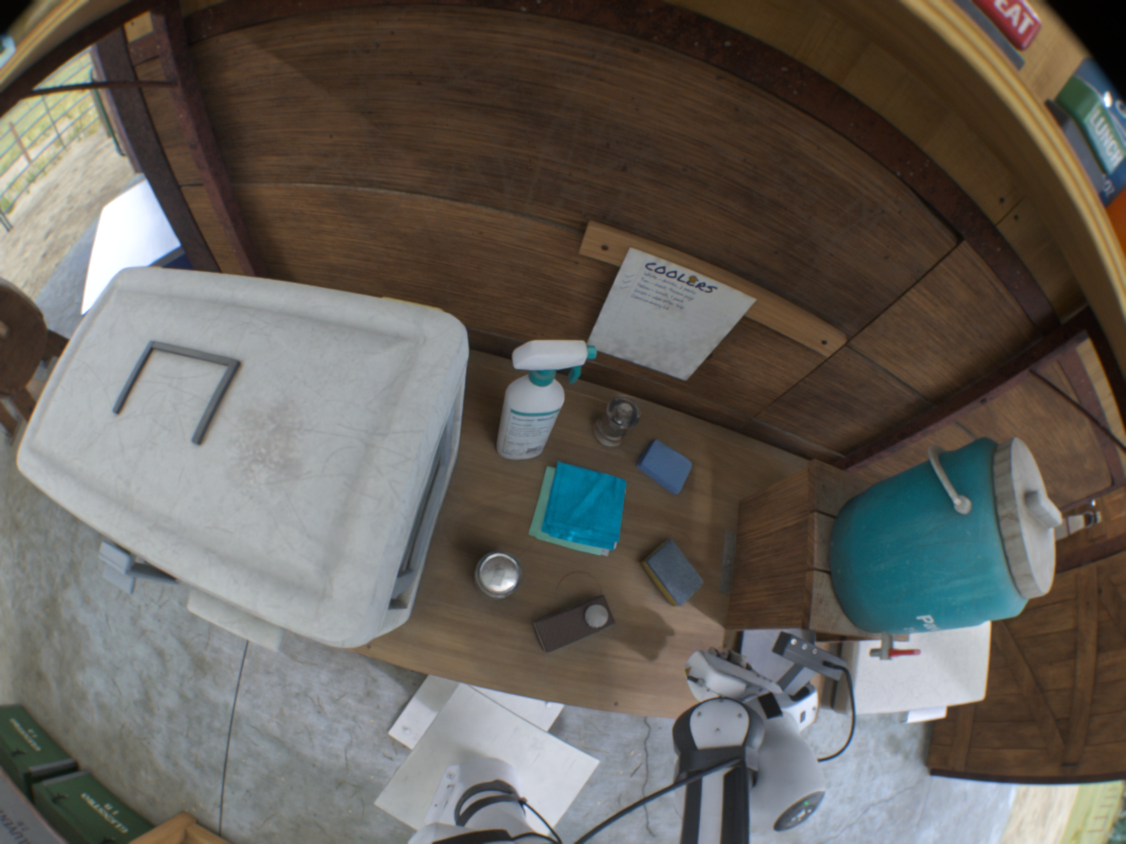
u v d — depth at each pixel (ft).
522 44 0.919
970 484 0.999
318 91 1.095
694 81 0.927
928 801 4.432
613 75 0.985
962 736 4.078
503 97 1.137
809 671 1.432
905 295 1.366
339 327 1.260
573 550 2.369
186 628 3.871
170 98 0.919
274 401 1.144
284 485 1.074
